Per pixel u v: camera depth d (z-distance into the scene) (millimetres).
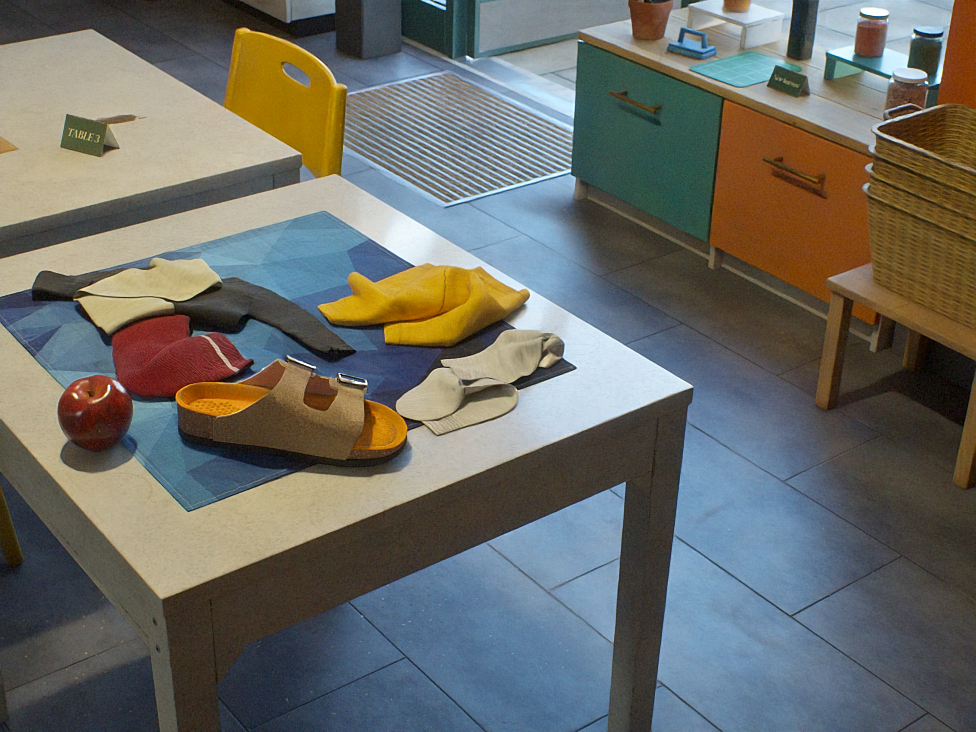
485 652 2522
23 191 2270
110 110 2579
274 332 1892
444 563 2732
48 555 2722
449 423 1720
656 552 1911
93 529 1546
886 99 3339
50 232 2217
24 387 1771
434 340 1870
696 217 3782
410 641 2542
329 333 1892
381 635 2553
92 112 2569
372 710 2393
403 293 1920
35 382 1781
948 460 3070
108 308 1907
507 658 2510
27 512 2835
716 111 3619
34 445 1663
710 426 3163
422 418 1722
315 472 1631
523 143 4532
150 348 1820
